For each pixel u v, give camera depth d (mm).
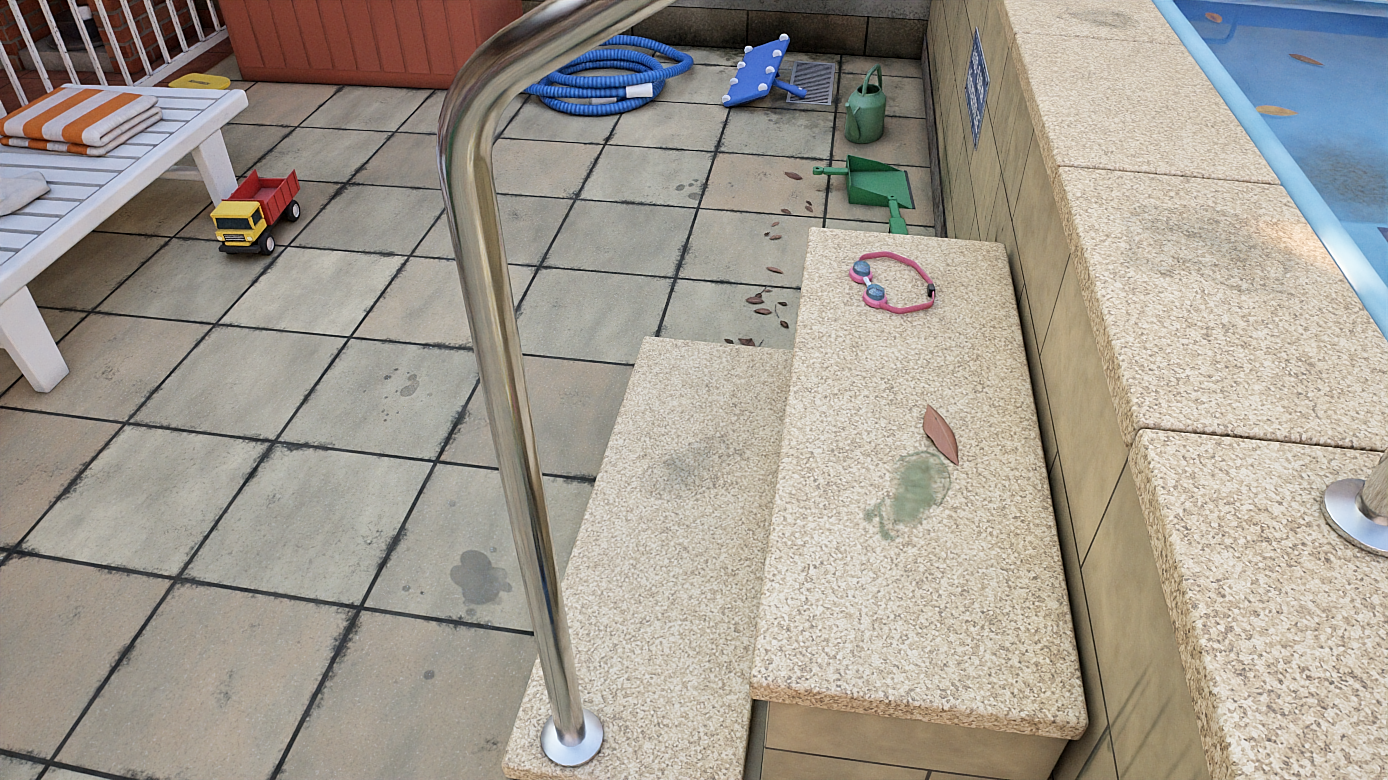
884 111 2978
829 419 1185
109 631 1556
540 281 2382
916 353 1289
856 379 1246
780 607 962
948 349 1296
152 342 2194
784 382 1659
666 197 2720
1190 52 1502
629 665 1214
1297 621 630
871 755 989
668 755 1116
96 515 1763
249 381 2078
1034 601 964
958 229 2156
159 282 2396
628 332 2212
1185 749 665
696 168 2861
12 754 1376
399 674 1499
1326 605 640
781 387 1648
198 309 2299
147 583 1637
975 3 2203
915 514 1059
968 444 1148
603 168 2864
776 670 904
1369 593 647
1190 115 1284
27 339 1971
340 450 1905
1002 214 1620
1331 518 695
